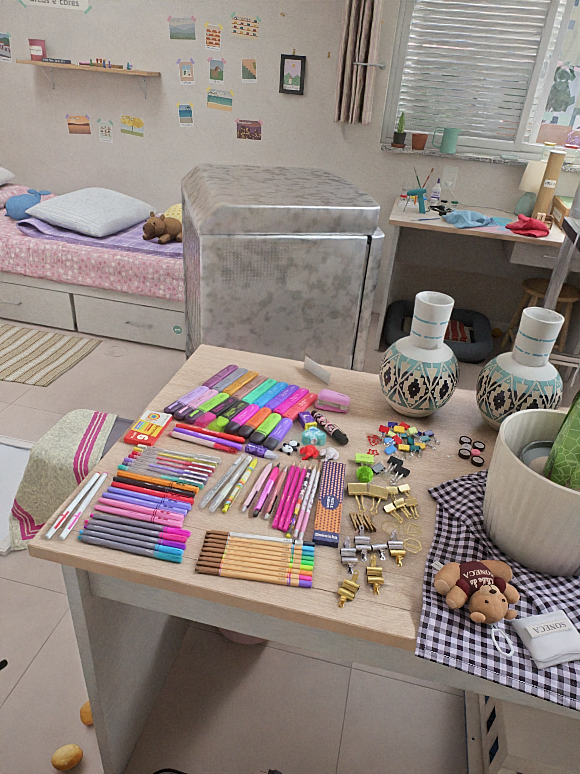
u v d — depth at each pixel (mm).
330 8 2811
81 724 1277
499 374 1054
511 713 1076
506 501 781
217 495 893
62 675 1372
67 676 1371
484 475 980
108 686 1020
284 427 1047
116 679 1052
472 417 1158
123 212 2990
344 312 1967
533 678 663
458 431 1109
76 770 1196
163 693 1353
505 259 3158
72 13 3090
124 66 3167
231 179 2028
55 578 1617
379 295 3502
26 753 1217
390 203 3213
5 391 2442
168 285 2708
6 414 2295
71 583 835
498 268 3191
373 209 1810
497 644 682
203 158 3324
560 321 994
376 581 760
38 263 2807
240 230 1733
